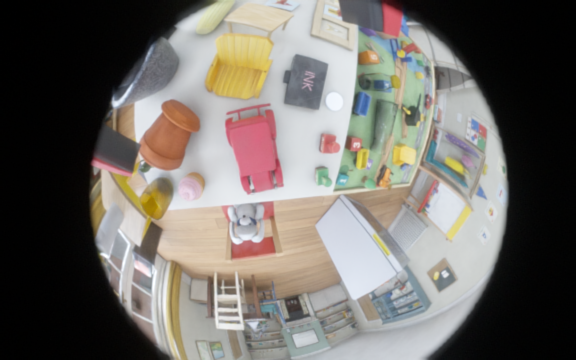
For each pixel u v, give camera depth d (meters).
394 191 1.557
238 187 0.291
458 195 0.757
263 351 1.861
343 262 0.935
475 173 0.510
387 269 0.632
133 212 0.172
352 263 0.867
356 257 0.861
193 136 0.191
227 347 1.088
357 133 0.404
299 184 0.338
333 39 0.128
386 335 1.256
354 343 1.727
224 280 1.703
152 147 0.097
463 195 0.774
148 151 0.092
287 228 1.283
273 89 0.192
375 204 1.555
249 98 0.190
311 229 1.412
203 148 0.213
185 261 1.176
